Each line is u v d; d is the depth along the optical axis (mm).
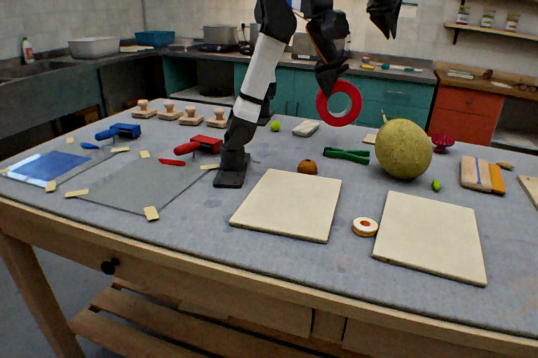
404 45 2806
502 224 706
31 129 2431
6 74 2042
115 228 612
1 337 1242
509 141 2512
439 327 475
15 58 2148
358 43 2909
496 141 2516
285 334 1149
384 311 494
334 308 518
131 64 3364
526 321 467
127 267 672
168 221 644
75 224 631
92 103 2287
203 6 3138
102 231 619
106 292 1248
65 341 1067
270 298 584
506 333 462
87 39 2525
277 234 626
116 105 3290
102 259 689
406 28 2737
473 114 2436
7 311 1368
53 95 1963
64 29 2500
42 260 1695
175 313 1193
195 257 575
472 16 2546
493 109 2371
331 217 671
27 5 2122
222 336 1123
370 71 2423
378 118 2603
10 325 1306
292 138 1099
